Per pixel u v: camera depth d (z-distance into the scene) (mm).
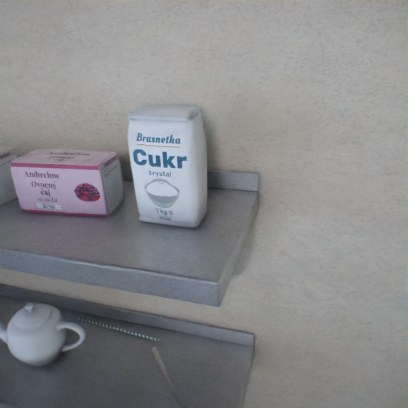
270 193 580
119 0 524
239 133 554
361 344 648
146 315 766
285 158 550
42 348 651
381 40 452
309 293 635
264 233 612
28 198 522
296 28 475
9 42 603
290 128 530
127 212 524
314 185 554
